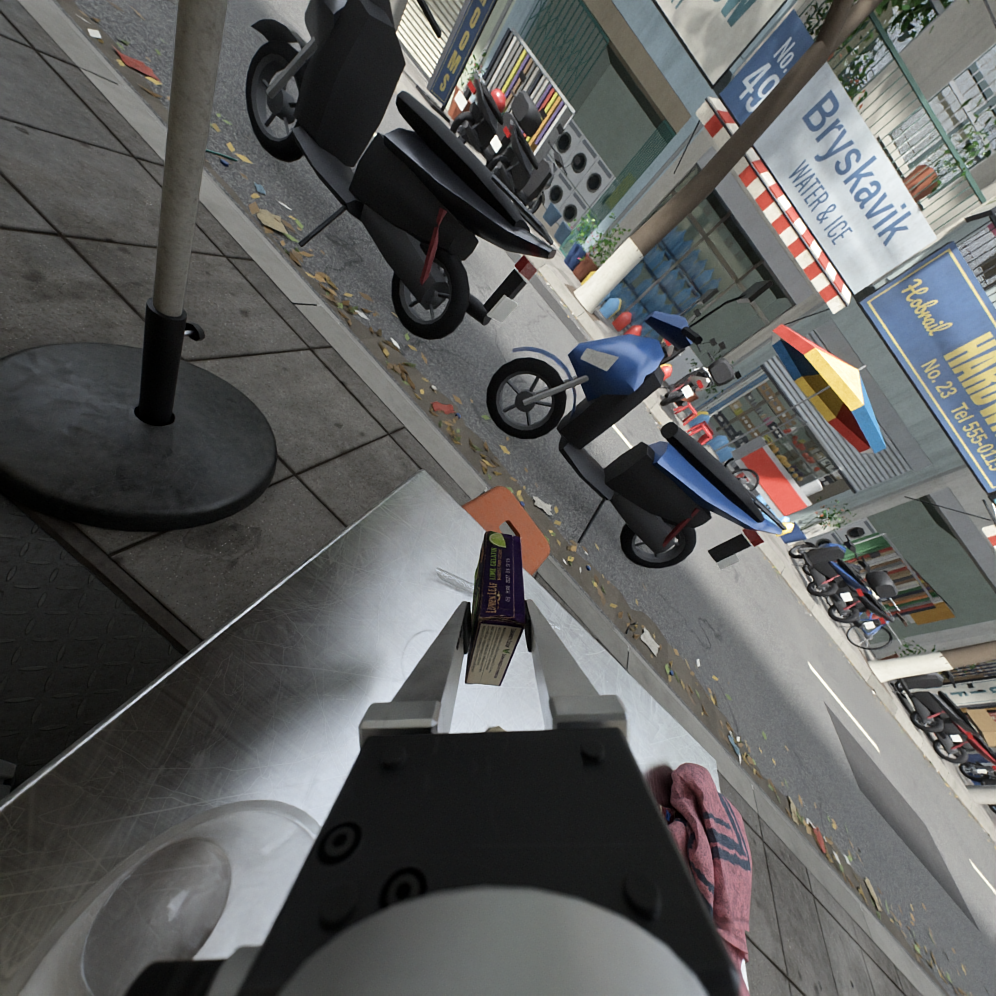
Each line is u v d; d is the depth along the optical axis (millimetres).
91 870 177
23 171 881
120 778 197
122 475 649
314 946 55
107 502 623
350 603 330
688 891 61
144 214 1055
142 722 212
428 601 388
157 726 215
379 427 1263
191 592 686
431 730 108
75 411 645
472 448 1798
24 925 160
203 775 218
